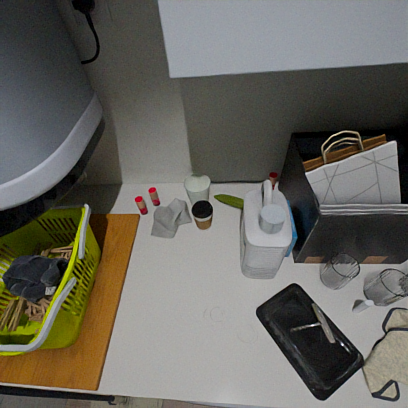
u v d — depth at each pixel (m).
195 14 0.248
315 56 0.273
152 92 0.660
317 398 0.489
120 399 1.164
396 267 0.655
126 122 0.741
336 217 0.505
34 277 0.553
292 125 0.716
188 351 0.574
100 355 0.568
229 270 0.696
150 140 0.791
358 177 0.495
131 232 0.788
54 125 0.446
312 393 0.495
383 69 0.580
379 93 0.626
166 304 0.650
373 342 0.551
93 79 0.640
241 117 0.706
